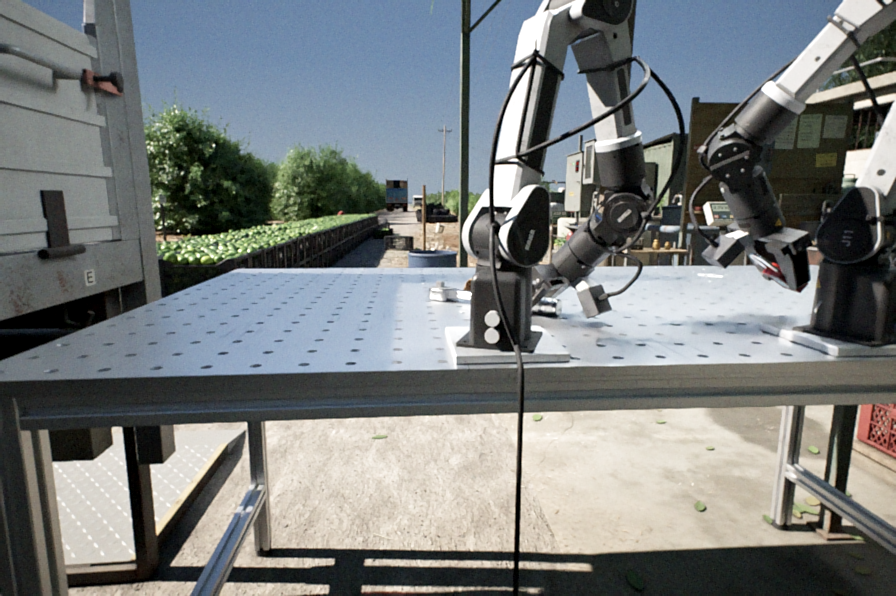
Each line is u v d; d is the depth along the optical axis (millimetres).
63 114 944
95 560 1383
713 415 2445
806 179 4973
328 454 2041
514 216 554
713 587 1356
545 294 791
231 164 14786
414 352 607
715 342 660
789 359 589
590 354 603
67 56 965
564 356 570
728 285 1121
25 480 540
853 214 608
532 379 559
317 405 558
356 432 2235
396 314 813
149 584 1358
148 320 765
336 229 8603
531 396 582
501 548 1493
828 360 587
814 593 1344
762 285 1123
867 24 603
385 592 1327
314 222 9767
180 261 3597
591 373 562
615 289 1062
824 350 614
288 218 23489
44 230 890
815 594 1341
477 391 566
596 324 753
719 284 1134
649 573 1402
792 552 1497
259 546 1452
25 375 525
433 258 3882
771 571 1419
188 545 1509
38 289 881
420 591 1331
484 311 574
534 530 1577
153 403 546
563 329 722
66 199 953
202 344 638
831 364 586
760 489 1819
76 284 979
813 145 4910
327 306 874
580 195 5869
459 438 2180
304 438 2177
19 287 840
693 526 1606
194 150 15136
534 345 583
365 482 1838
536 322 763
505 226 557
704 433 2253
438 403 566
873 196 593
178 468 1848
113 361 570
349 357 586
